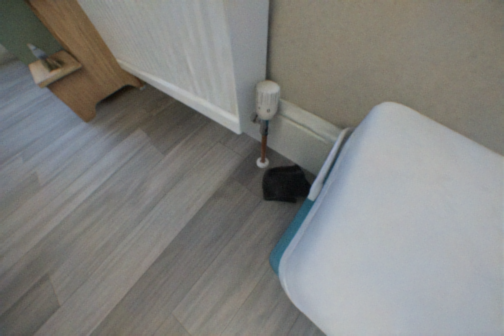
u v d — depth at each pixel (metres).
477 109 0.155
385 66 0.194
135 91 0.748
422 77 0.174
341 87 0.262
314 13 0.200
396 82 0.199
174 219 0.419
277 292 0.333
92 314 0.290
